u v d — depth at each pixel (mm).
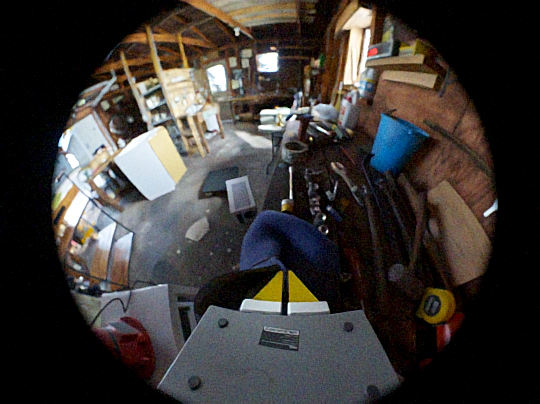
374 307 162
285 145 447
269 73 2721
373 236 236
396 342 107
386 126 305
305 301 85
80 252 860
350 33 586
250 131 3123
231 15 874
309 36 1753
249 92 2915
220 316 62
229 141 2764
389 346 106
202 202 1569
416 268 157
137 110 2751
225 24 1297
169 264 1038
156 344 149
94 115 1308
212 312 64
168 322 196
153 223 1356
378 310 146
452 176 183
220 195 1638
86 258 838
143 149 1135
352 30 545
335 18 753
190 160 2326
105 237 808
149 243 1170
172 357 139
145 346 131
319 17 1086
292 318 63
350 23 452
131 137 2677
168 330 182
